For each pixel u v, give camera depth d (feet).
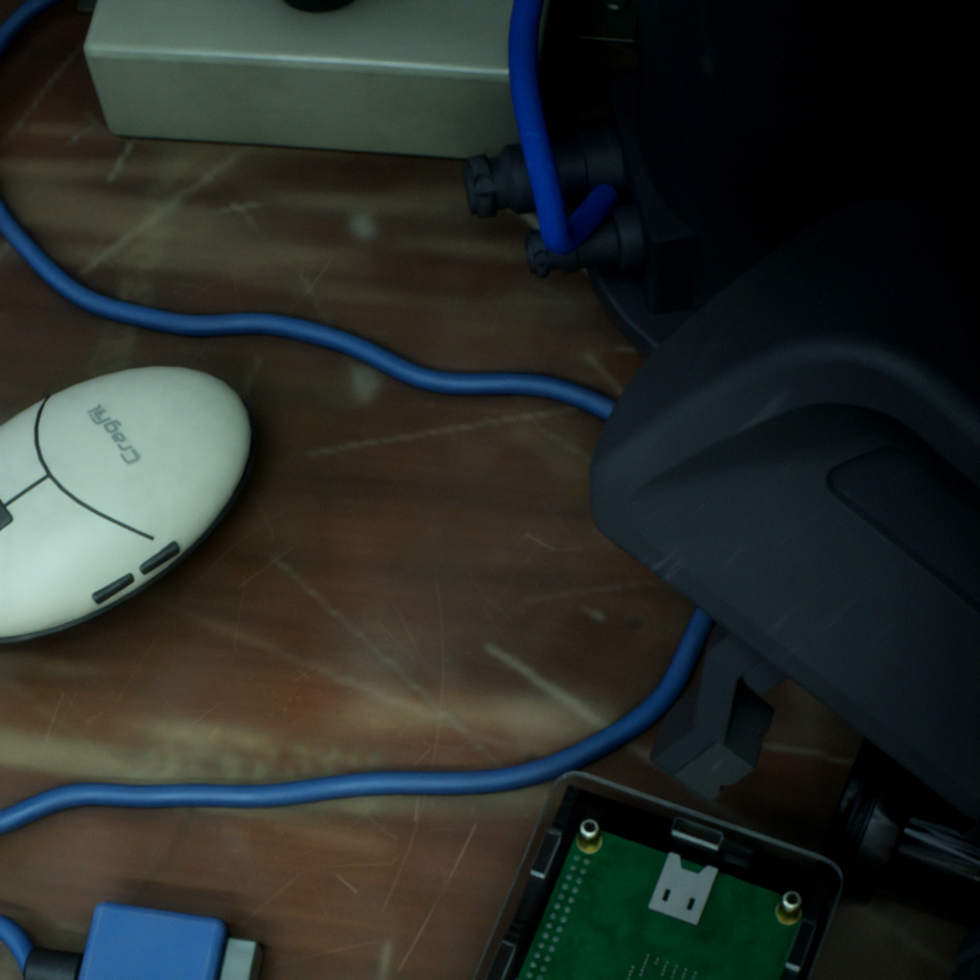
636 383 1.232
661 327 1.852
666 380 1.175
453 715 1.793
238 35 1.913
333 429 1.910
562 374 1.891
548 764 1.743
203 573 1.880
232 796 1.781
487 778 1.747
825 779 1.718
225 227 2.009
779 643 1.221
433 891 1.742
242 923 1.760
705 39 1.528
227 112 1.984
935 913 1.663
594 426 1.867
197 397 1.832
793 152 1.580
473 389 1.884
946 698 1.197
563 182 1.839
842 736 1.728
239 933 1.757
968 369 1.044
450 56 1.865
